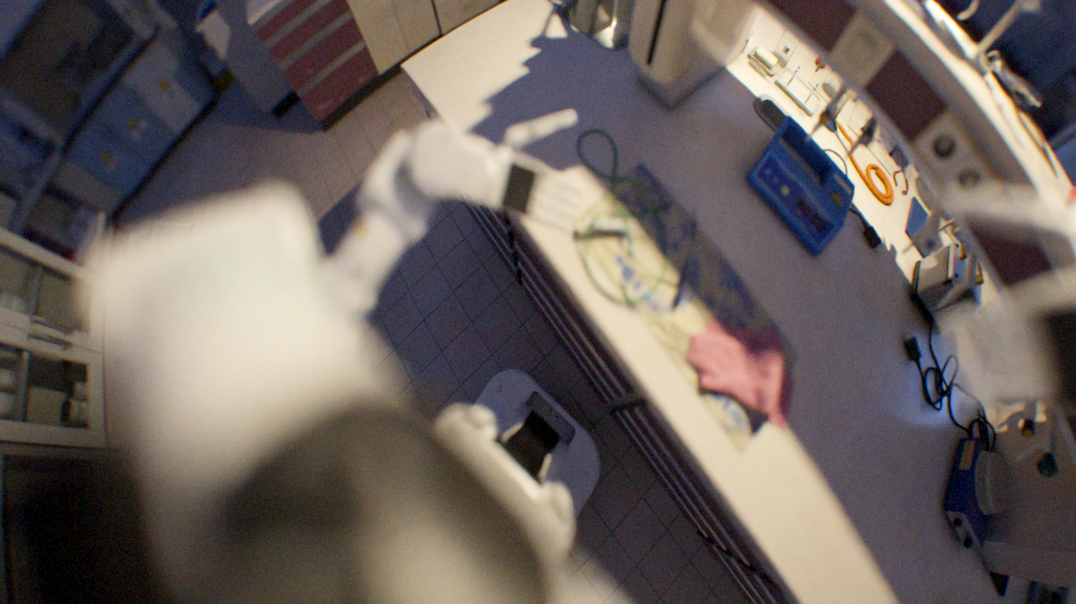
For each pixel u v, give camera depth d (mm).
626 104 777
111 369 647
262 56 1676
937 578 393
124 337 84
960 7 1212
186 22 1859
